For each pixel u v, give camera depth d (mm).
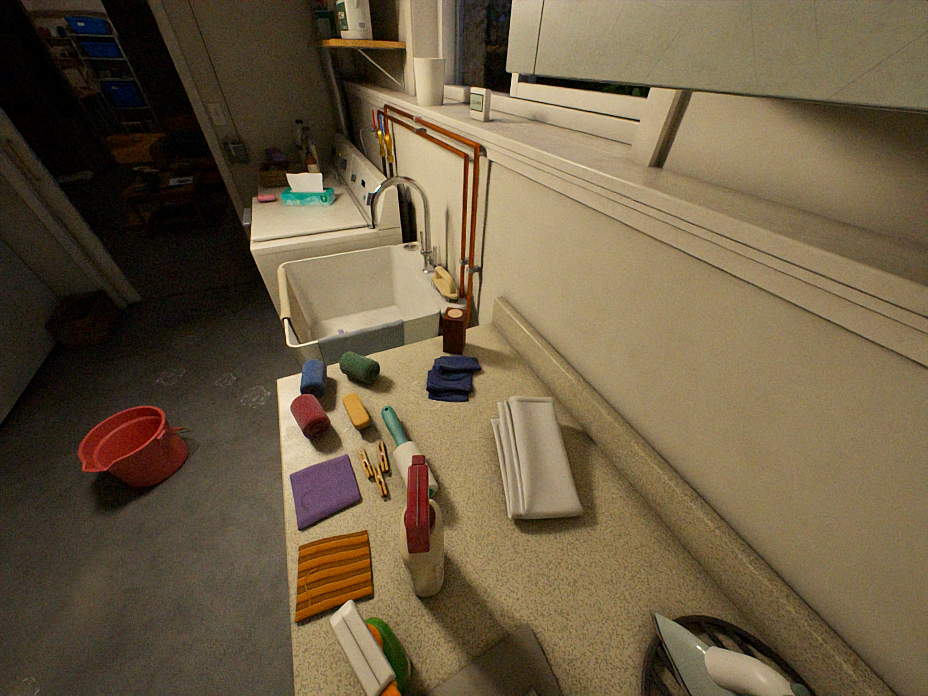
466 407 767
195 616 1169
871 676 378
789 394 389
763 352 402
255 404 1874
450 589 505
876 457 336
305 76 2141
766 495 443
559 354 778
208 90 2002
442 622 475
